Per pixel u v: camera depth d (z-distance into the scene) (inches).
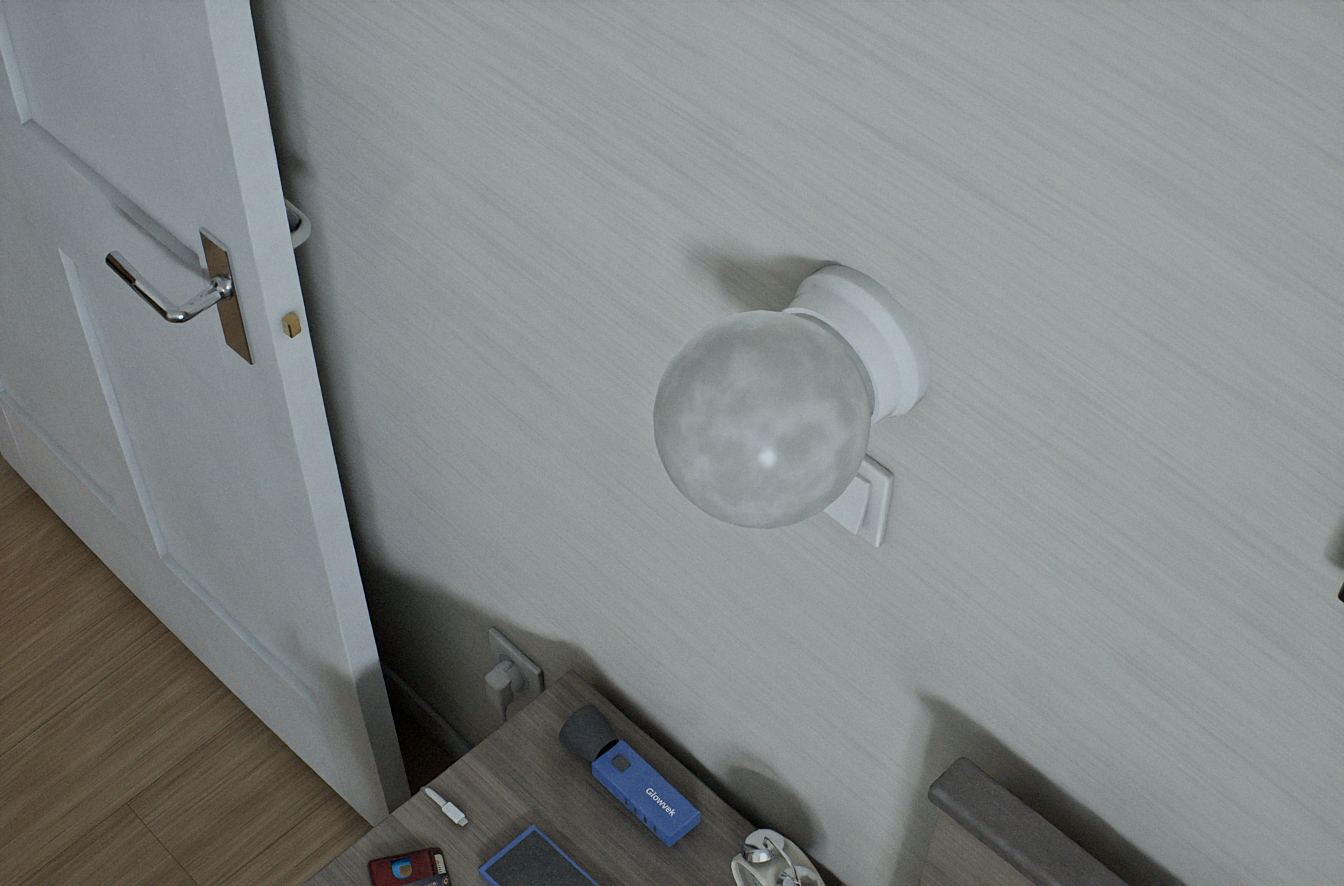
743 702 66.72
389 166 63.37
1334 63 32.02
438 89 57.70
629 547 66.34
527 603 76.85
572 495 67.42
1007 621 50.93
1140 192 37.88
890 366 46.35
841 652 59.10
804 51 43.48
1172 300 38.99
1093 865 51.21
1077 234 40.10
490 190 58.93
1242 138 34.85
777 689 64.05
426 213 63.28
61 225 73.39
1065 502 45.93
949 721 56.47
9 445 105.37
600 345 59.36
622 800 70.55
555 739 72.83
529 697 82.29
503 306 62.91
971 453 47.77
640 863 69.30
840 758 63.51
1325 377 36.73
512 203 58.35
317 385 66.35
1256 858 48.13
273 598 83.45
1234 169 35.48
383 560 87.72
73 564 104.22
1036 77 38.24
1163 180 37.17
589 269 57.11
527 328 62.51
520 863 68.67
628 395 59.88
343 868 68.80
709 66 46.60
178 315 61.85
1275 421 38.60
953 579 51.79
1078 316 41.63
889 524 52.66
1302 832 45.89
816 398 44.10
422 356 70.43
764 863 64.59
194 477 81.52
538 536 71.92
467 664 87.21
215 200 59.47
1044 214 40.55
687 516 61.63
